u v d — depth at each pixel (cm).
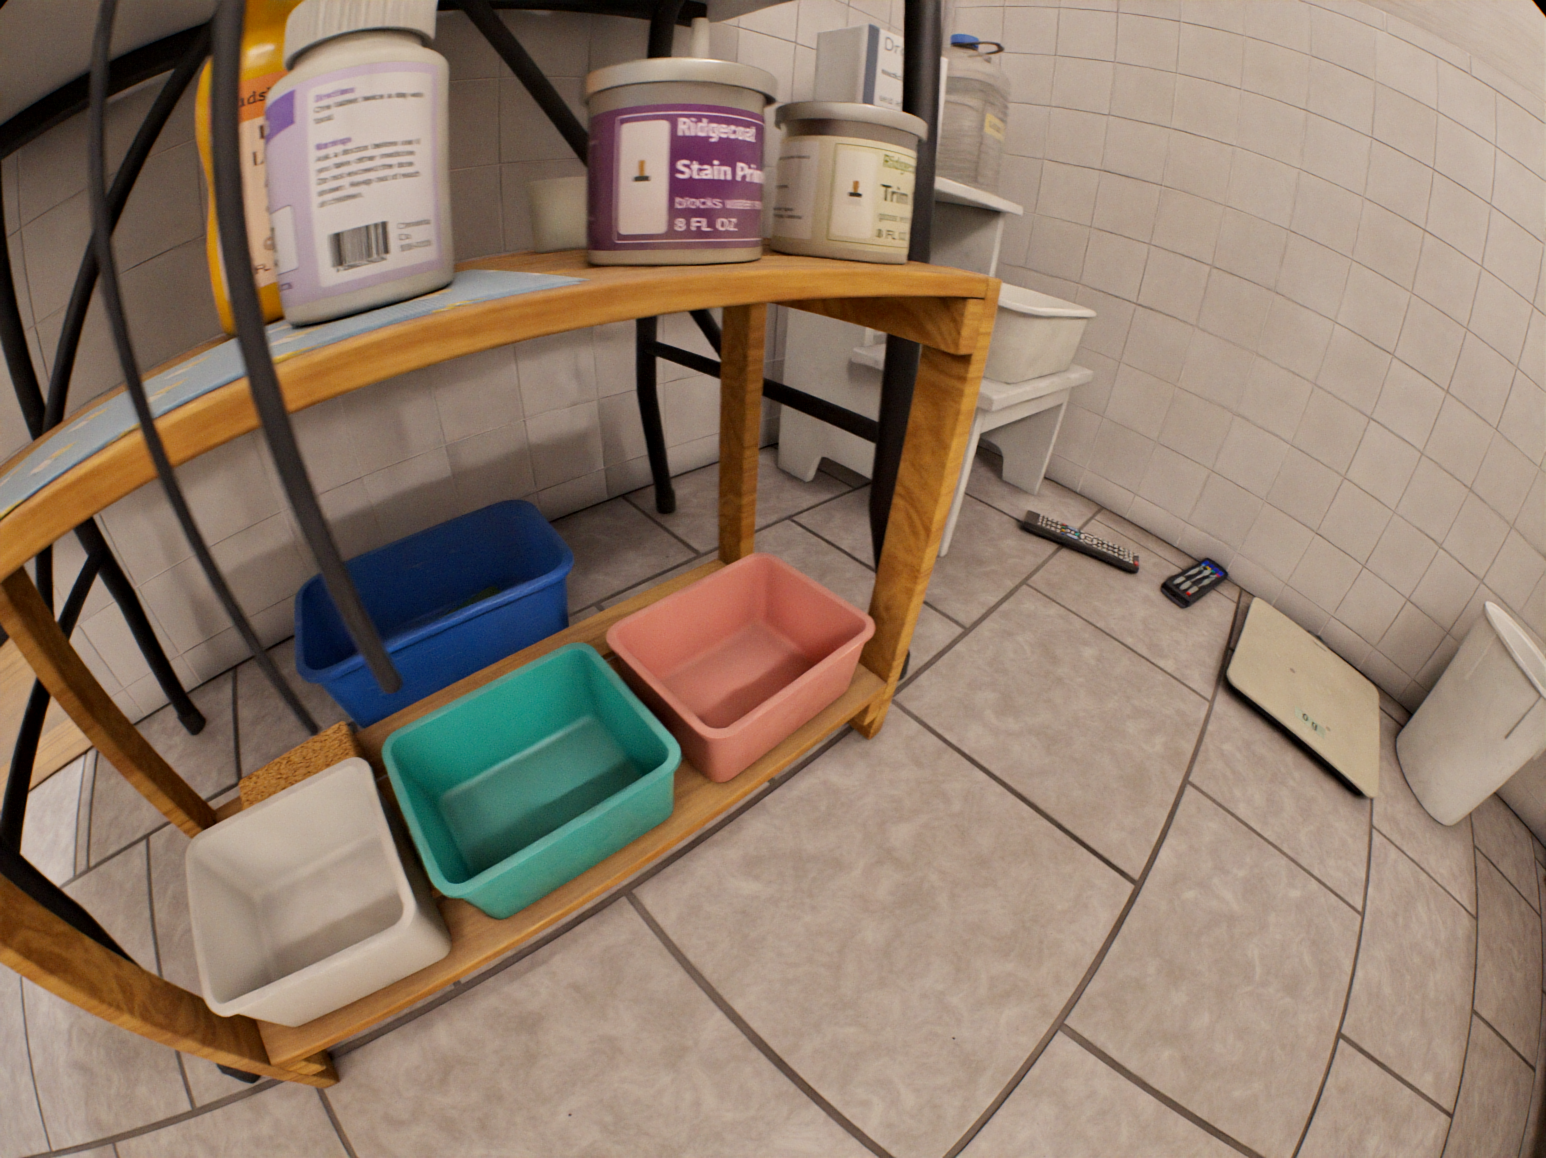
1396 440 44.2
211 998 13.1
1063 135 63.1
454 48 30.9
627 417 75.7
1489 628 29.5
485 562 61.2
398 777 26.4
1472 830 31.4
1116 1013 29.1
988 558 75.2
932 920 36.7
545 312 12.1
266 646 51.6
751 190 15.7
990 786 46.5
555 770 35.8
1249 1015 25.9
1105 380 81.5
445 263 13.5
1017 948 34.5
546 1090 24.8
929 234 30.0
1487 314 22.2
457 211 43.9
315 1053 19.2
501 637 50.5
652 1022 29.9
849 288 18.6
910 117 17.0
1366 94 20.2
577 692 37.8
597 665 34.7
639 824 31.2
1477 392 28.9
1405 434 42.5
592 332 64.7
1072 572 74.2
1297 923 31.3
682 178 14.2
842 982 33.0
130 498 31.1
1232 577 76.3
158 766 21.8
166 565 37.4
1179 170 52.8
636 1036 28.9
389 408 51.3
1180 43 38.1
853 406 74.4
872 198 19.4
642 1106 25.0
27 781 9.3
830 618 42.2
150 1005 9.5
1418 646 48.6
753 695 42.5
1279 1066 21.0
